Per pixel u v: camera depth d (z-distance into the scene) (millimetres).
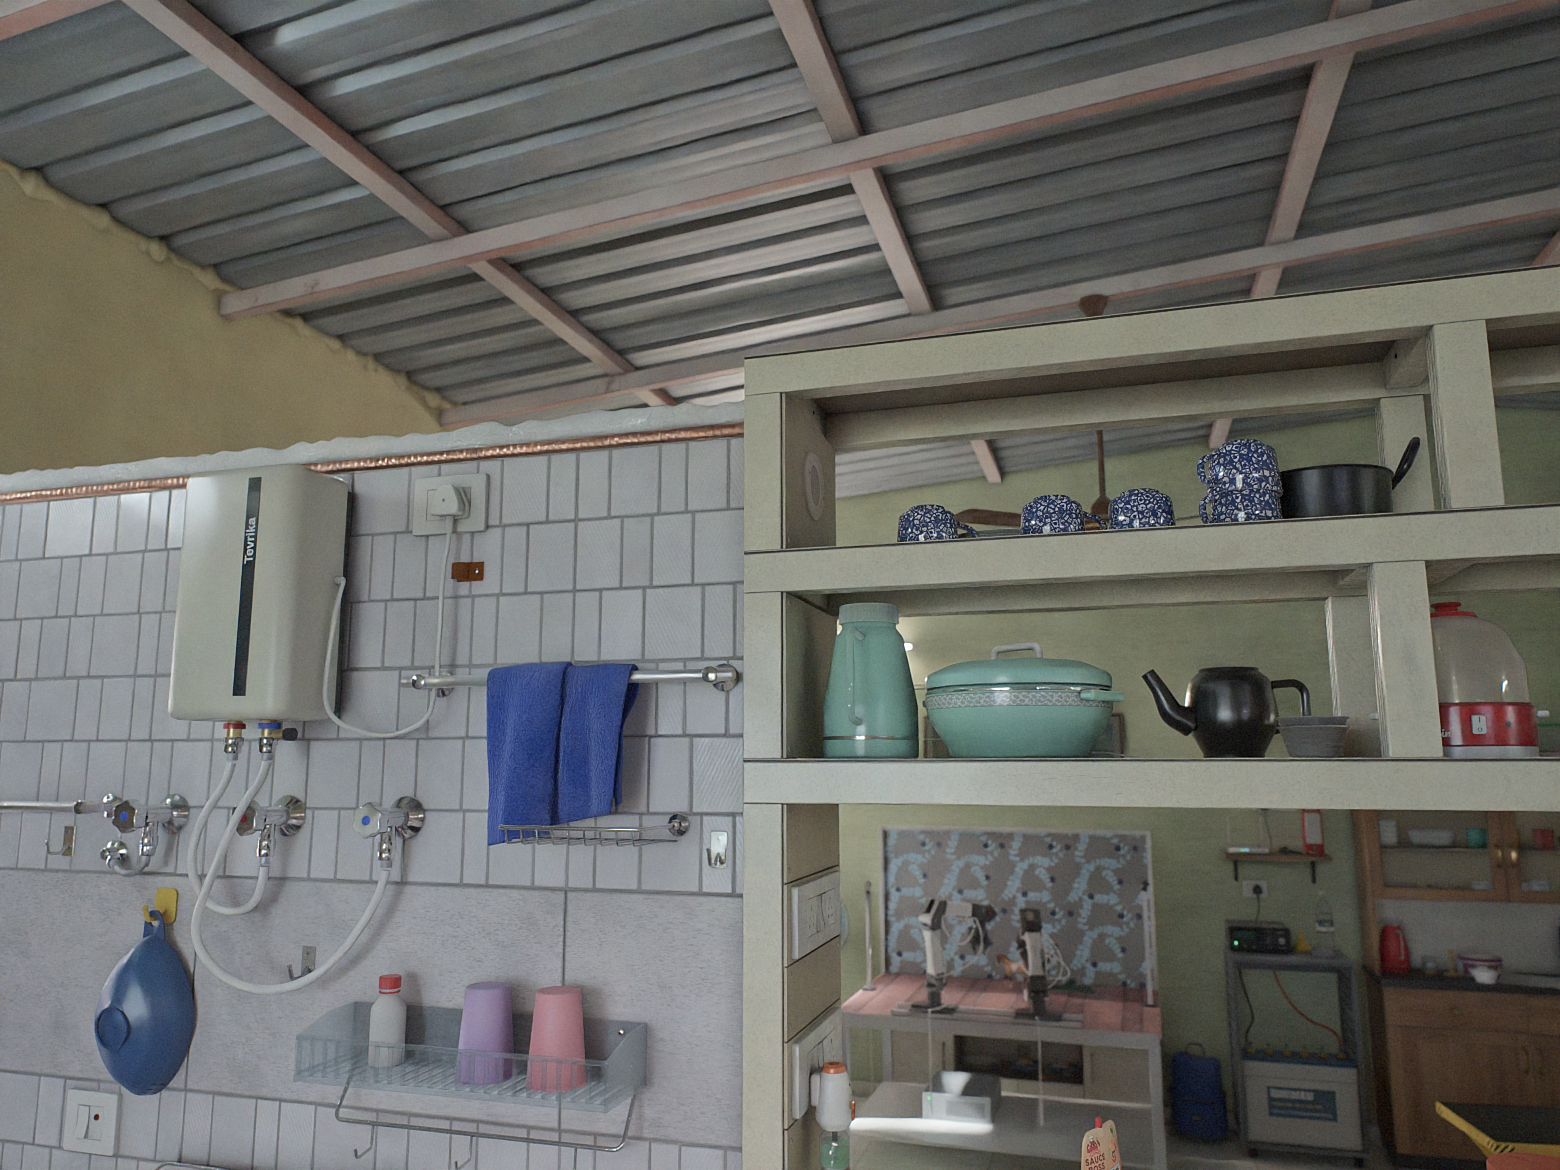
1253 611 6059
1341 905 5723
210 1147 1573
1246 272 3818
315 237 3402
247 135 2833
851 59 2741
